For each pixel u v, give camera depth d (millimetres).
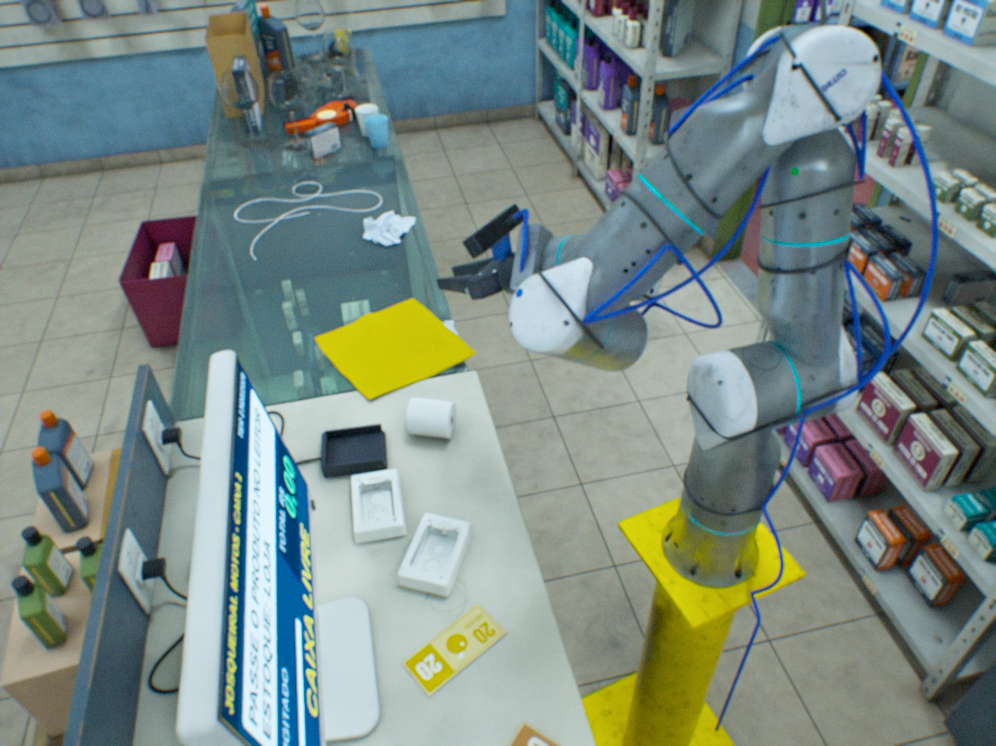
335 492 1295
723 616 1276
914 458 1856
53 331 3216
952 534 1745
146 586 1116
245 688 679
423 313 1667
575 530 2349
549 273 893
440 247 3617
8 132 4124
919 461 1839
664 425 2677
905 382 1939
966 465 1804
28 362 3064
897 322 1799
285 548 927
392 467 1334
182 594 1134
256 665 721
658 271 870
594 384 2851
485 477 1309
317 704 877
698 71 2991
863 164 867
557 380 2874
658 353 2974
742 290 3271
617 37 3284
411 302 1700
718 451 1030
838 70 747
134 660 1037
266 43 2744
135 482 1163
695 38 3241
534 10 4320
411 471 1325
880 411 1950
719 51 3064
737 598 1184
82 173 4348
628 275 862
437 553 1190
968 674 1862
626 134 3360
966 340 1650
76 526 1934
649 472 2516
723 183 813
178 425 1432
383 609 1123
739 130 789
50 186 4237
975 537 1702
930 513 1792
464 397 1463
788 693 1942
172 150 4377
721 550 1159
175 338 3087
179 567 1191
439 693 1024
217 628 665
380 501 1273
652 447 2600
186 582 1169
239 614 715
